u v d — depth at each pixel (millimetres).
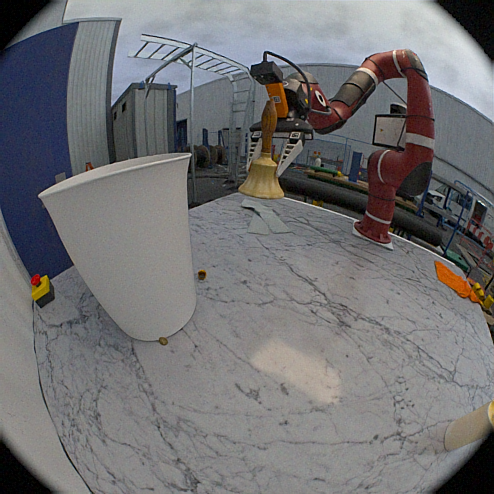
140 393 190
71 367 178
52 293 297
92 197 121
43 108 247
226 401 204
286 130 276
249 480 90
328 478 73
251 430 163
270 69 174
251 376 243
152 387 205
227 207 872
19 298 183
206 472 98
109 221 144
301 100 258
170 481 73
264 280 445
